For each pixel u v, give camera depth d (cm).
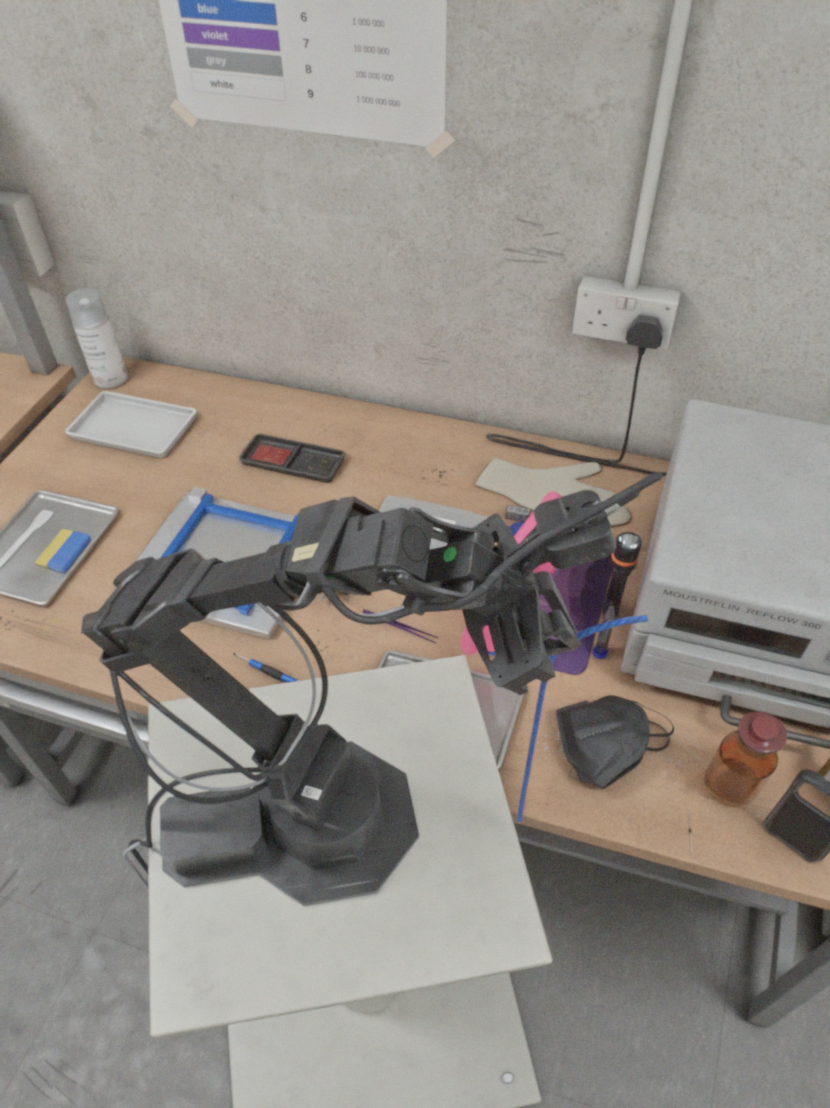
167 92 132.5
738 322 131.7
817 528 112.0
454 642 129.3
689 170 117.1
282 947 96.8
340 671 126.2
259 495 150.9
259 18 119.5
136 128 139.0
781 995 146.3
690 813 110.5
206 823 101.3
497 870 102.3
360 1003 158.8
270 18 119.0
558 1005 166.6
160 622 74.5
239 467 155.8
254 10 118.8
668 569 107.8
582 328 136.8
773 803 111.1
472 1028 163.1
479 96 118.5
